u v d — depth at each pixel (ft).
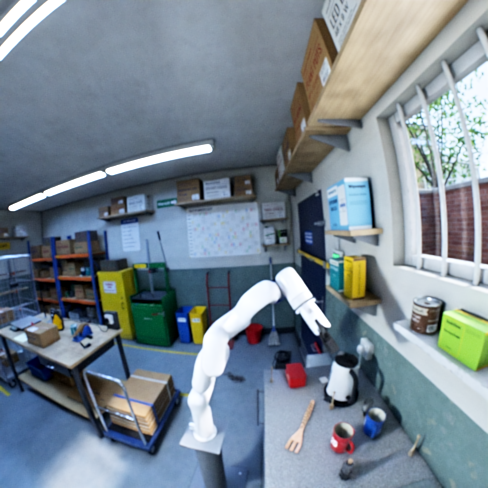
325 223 4.980
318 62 1.956
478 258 0.939
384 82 1.571
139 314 9.704
